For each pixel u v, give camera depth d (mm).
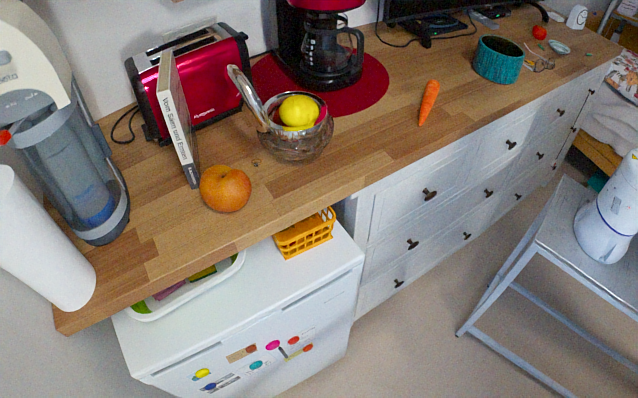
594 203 809
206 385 776
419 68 952
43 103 376
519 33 1186
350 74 852
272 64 951
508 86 919
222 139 759
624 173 673
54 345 443
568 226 881
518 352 1372
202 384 768
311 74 851
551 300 1523
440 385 1307
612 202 719
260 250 752
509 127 983
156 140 741
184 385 716
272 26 859
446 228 1241
